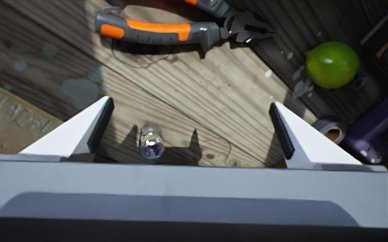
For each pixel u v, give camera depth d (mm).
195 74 280
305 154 85
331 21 276
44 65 236
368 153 393
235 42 266
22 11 205
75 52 235
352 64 254
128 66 256
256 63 289
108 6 217
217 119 330
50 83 249
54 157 75
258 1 244
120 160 338
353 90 354
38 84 247
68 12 213
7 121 220
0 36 213
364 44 291
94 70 251
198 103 306
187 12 235
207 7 216
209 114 321
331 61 258
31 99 255
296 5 255
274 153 406
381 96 377
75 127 93
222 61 277
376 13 283
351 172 51
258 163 414
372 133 368
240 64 285
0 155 75
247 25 243
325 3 261
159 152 295
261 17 245
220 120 333
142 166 50
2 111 222
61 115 274
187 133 334
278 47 282
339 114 381
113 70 258
